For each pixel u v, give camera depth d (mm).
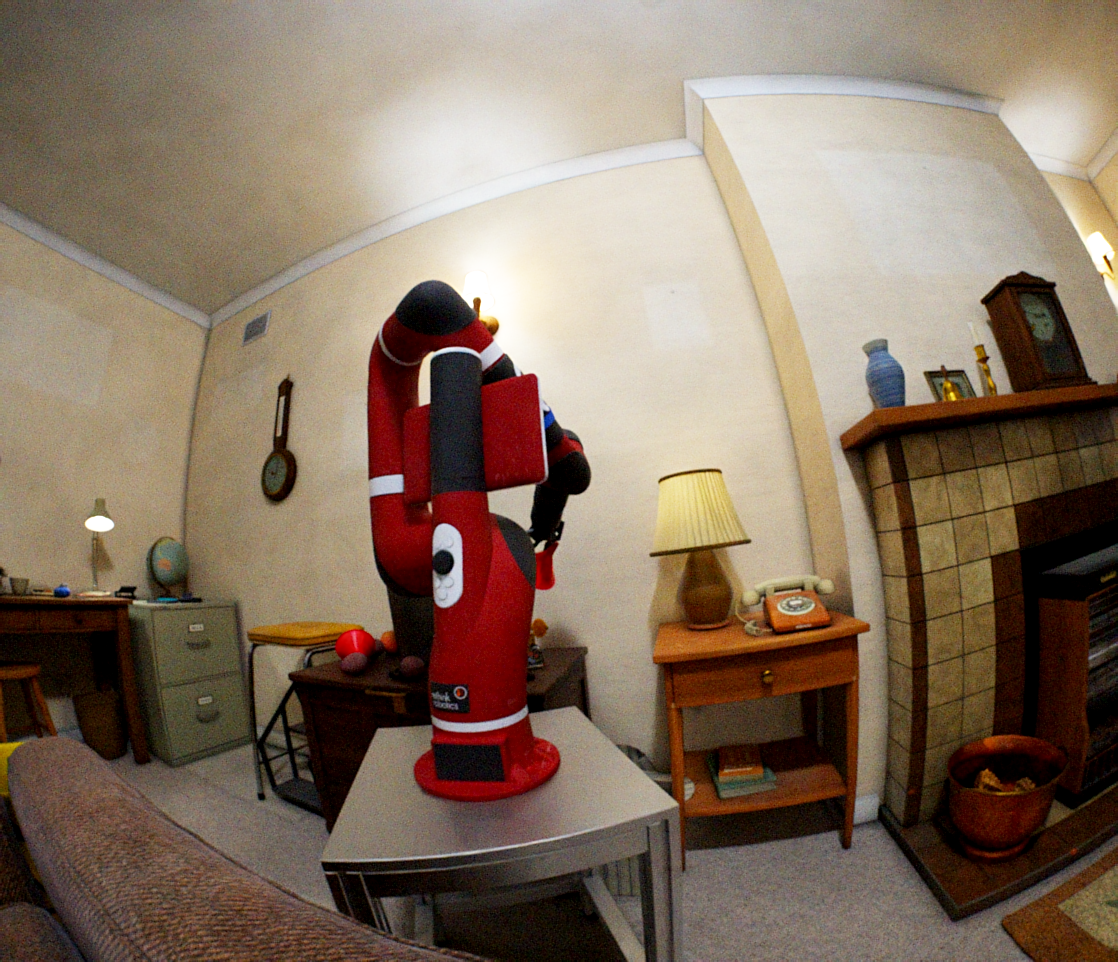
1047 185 844
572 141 1487
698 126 1383
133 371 1589
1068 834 326
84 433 1294
